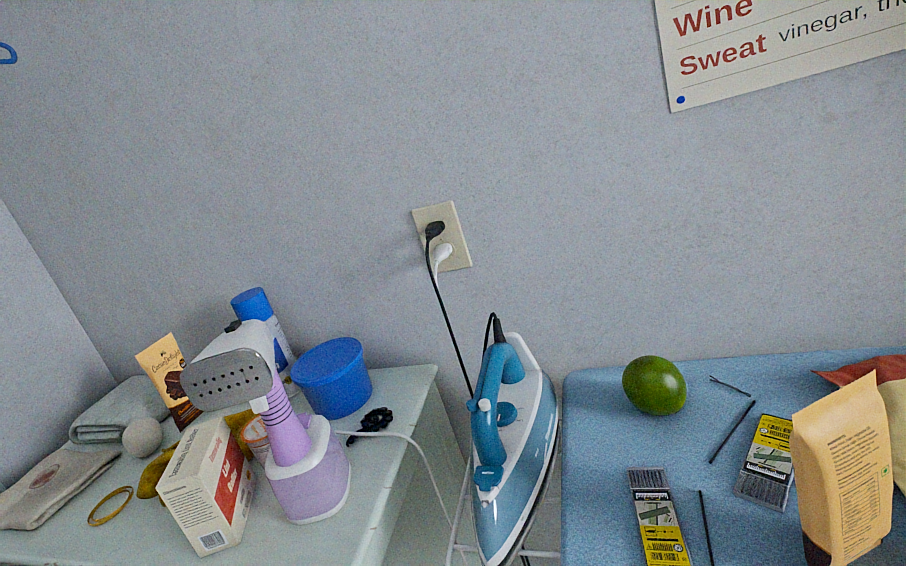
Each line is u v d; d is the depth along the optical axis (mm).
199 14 720
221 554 582
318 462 564
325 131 733
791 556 407
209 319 988
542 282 723
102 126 869
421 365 832
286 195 803
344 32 663
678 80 562
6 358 995
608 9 557
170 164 855
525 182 669
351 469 647
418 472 724
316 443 583
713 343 678
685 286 658
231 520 585
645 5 544
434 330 821
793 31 513
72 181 951
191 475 552
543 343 765
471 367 828
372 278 817
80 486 810
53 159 942
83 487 811
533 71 609
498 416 596
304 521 577
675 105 573
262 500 647
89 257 1029
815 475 340
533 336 765
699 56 546
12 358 1004
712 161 587
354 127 716
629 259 667
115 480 810
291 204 807
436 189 715
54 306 1096
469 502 880
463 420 883
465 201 709
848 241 577
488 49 615
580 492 523
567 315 732
